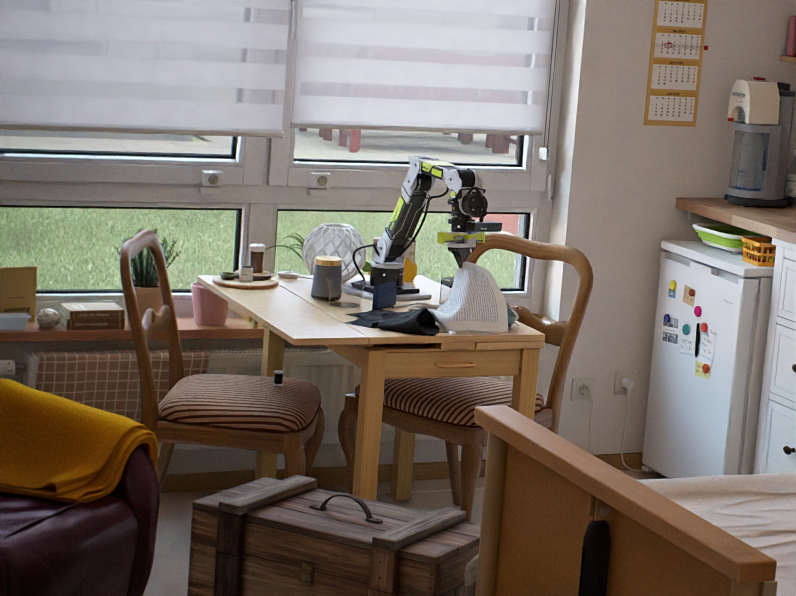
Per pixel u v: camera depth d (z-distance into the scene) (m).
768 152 6.616
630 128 6.633
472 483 5.580
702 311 6.446
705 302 6.429
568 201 6.584
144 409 5.346
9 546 4.124
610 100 6.580
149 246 5.639
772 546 3.807
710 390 6.399
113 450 4.553
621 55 6.567
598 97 6.559
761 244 6.260
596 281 6.685
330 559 4.153
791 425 6.130
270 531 4.212
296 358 6.162
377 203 6.418
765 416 6.262
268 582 4.230
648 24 6.589
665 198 6.741
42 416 4.615
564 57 6.613
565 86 6.606
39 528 4.238
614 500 3.451
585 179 6.595
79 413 4.613
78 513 4.370
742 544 3.183
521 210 6.654
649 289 6.781
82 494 4.426
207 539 4.287
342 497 4.412
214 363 6.049
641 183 6.690
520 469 3.916
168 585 5.303
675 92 6.676
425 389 5.725
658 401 6.705
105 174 5.994
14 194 5.910
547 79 6.577
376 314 5.453
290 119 6.217
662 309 6.682
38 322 5.880
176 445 6.045
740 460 6.356
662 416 6.680
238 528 4.221
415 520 4.209
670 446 6.631
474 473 5.566
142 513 4.567
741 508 4.054
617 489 3.451
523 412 5.461
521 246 6.039
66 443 4.571
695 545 3.202
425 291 5.942
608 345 6.752
